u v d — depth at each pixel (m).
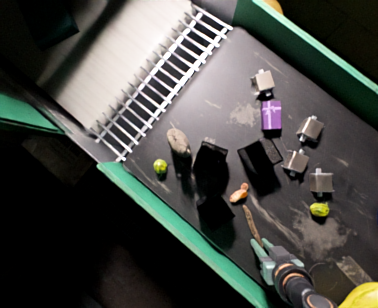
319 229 0.486
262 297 0.453
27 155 1.548
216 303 1.417
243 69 0.512
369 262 0.476
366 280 0.476
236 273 0.465
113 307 1.464
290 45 0.467
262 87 0.477
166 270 1.448
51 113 0.500
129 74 0.578
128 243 1.473
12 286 1.404
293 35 0.439
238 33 0.516
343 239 0.482
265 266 0.348
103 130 0.609
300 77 0.502
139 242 1.468
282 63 0.506
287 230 0.491
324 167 0.491
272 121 0.476
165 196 0.514
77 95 0.586
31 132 0.415
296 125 0.498
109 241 1.482
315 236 0.486
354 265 0.478
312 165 0.493
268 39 0.499
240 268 0.520
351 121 0.490
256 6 0.443
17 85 0.508
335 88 0.480
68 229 1.506
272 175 0.498
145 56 0.577
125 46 0.581
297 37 0.436
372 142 0.485
